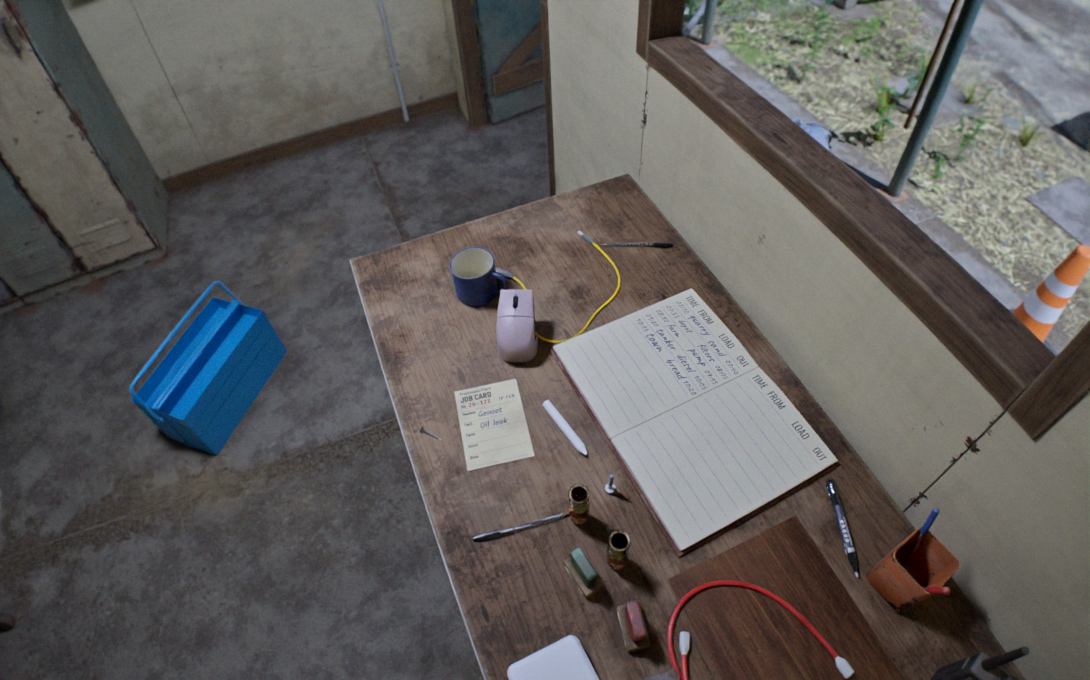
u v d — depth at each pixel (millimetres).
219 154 2639
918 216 2361
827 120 2815
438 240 1261
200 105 2448
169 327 2140
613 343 1059
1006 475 674
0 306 2192
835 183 839
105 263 2266
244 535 1639
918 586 701
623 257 1209
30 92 1724
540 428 975
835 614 771
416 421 991
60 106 1798
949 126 2778
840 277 859
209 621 1487
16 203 1941
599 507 887
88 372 2021
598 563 835
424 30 2628
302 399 1923
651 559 835
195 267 2335
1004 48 3318
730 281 1156
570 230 1264
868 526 846
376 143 2807
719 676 733
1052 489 614
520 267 1202
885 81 2783
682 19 1117
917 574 793
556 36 1537
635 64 1209
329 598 1526
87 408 1923
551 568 834
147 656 1425
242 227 2474
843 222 810
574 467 930
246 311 1923
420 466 940
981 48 3309
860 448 938
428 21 2605
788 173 884
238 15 2262
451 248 1244
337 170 2689
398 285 1185
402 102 2813
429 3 2549
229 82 2434
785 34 3393
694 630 771
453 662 1423
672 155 1200
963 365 694
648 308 1107
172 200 2624
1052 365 573
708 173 1099
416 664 1421
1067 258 1629
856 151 2644
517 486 914
